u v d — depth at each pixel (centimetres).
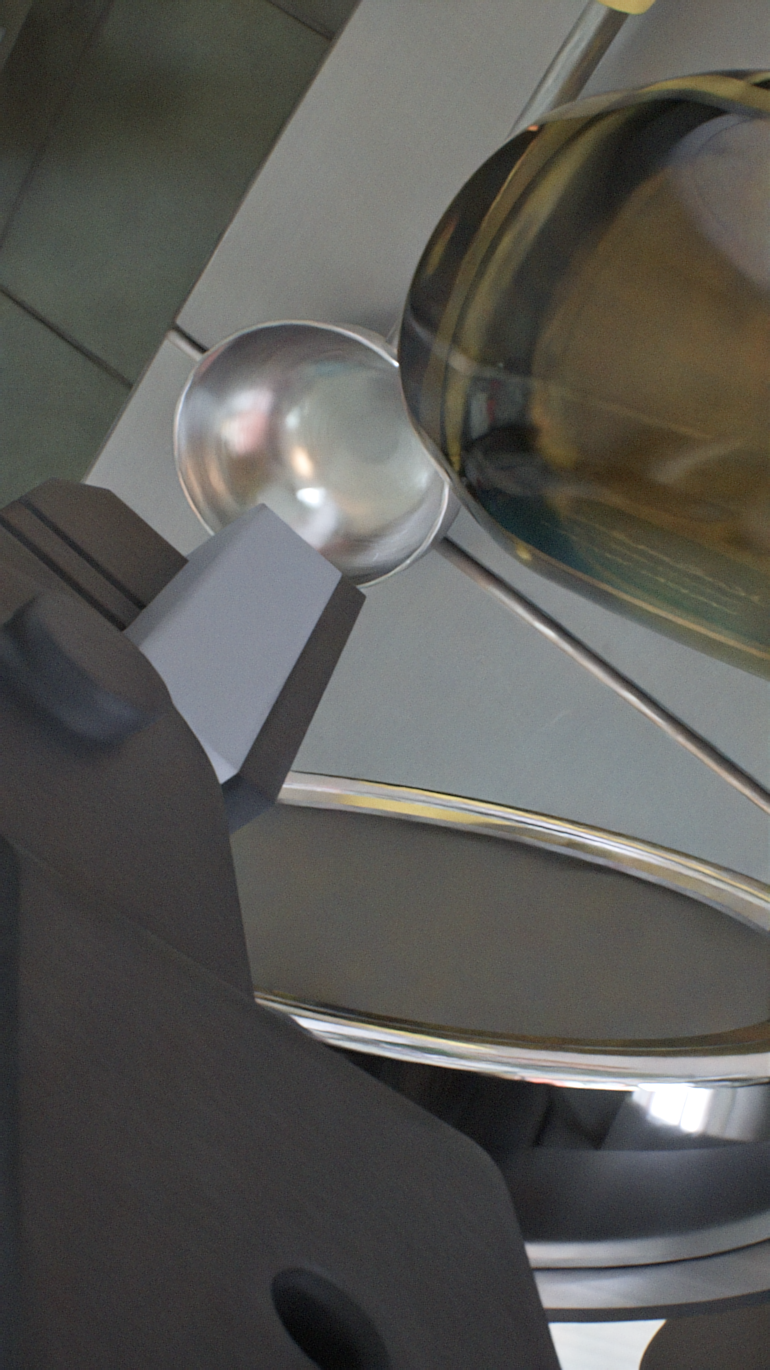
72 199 127.7
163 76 119.5
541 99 28.8
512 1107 8.7
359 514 35.3
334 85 32.3
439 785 37.6
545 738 35.7
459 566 35.2
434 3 30.7
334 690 38.1
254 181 34.1
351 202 33.2
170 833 5.6
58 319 132.9
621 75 29.5
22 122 127.2
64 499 9.0
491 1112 8.7
